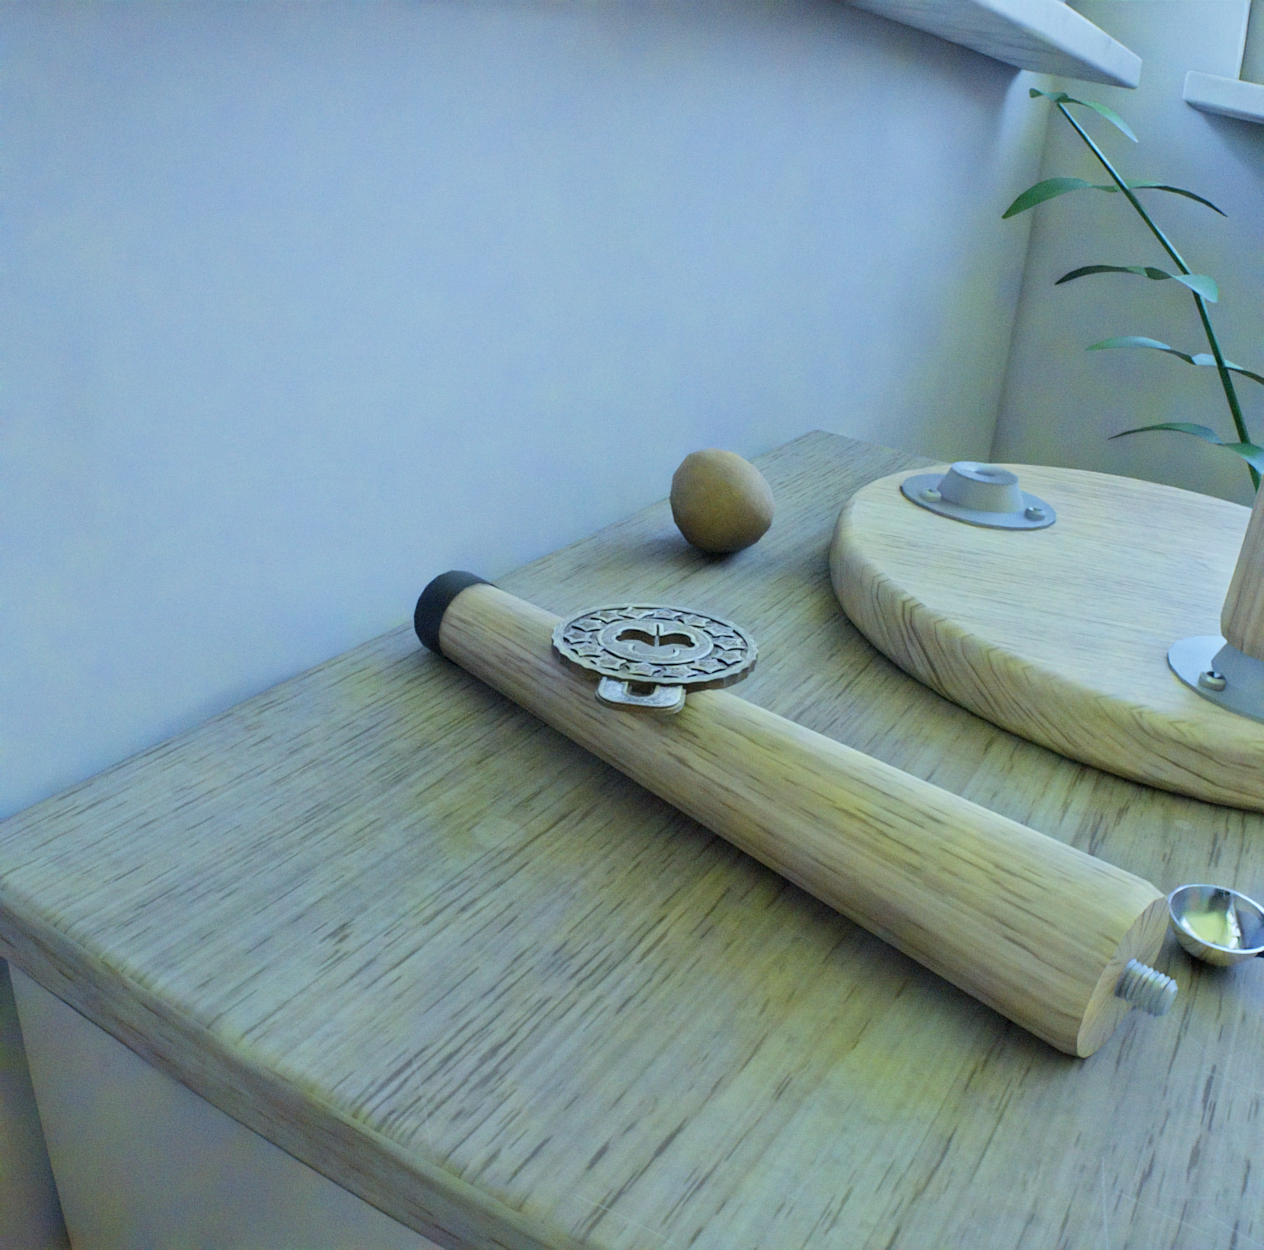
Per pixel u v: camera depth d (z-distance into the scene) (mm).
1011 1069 226
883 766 266
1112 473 1076
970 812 247
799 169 590
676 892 270
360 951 241
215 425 320
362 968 237
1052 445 1096
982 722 358
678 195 496
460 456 420
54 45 241
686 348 541
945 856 239
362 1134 201
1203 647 363
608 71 426
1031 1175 201
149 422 300
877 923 249
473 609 340
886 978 249
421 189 362
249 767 297
